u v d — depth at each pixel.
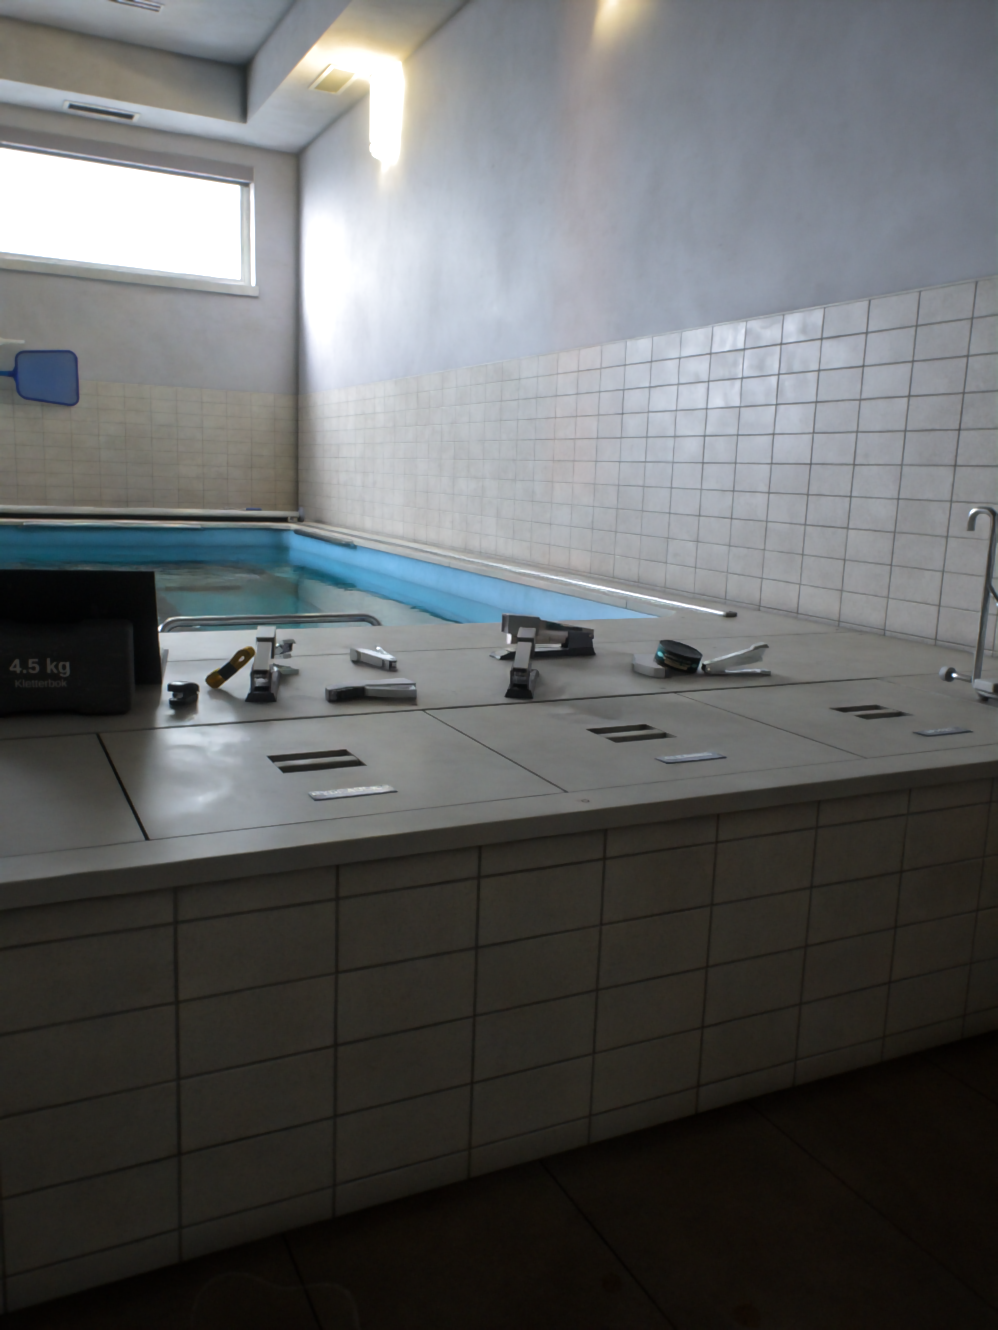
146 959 0.984
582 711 1.647
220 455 6.892
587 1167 1.222
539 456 4.127
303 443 6.983
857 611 2.683
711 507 3.188
